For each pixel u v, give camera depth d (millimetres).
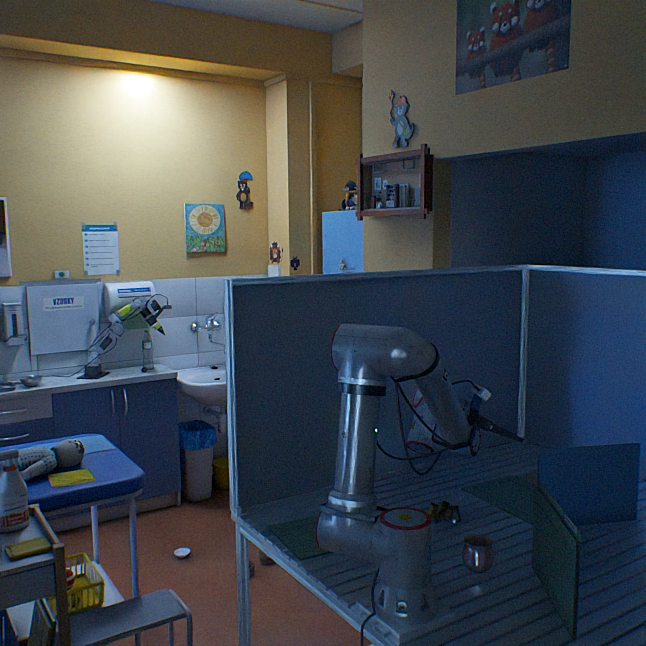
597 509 2010
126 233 4222
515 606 1579
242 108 4555
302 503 2183
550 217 3208
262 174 4688
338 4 3966
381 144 3056
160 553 3672
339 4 3966
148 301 4058
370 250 3185
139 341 4332
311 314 2214
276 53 4335
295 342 2193
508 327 2715
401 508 1586
